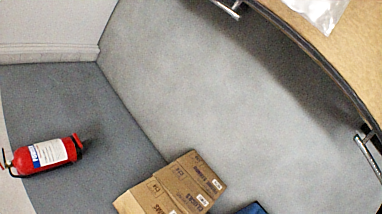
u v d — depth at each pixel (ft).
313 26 0.512
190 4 3.925
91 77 5.392
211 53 3.791
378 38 0.372
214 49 3.746
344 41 0.455
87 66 5.633
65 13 4.287
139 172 4.037
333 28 0.472
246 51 3.395
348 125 2.424
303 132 2.924
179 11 4.096
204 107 3.998
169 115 4.525
